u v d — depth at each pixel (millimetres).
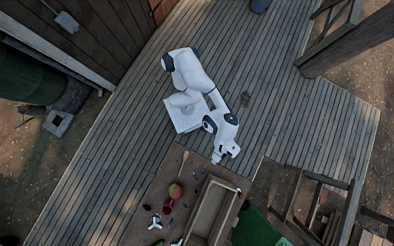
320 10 1995
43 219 1569
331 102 1969
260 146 1822
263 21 2172
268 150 1817
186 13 2146
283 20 2198
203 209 935
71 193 1637
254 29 2136
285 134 1861
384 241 1245
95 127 1792
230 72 1989
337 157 1829
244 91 1946
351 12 1227
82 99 1787
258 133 1851
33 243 1517
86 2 1033
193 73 549
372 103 1990
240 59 2030
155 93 1898
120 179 1693
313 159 1814
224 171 1015
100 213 1612
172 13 2138
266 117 1893
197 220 921
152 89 1907
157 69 1960
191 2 2188
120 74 1847
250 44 2098
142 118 1837
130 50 1794
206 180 947
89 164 1713
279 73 2016
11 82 993
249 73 1997
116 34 1460
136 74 1937
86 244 1543
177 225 939
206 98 1909
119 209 1631
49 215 1581
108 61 1546
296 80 2008
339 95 1994
